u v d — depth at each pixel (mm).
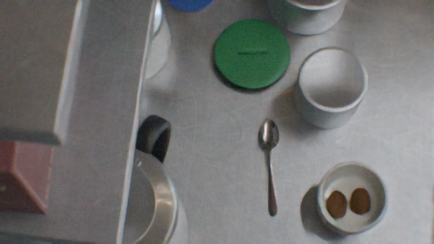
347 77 1094
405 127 1148
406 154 1135
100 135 716
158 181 961
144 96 1156
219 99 1156
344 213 1092
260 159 1129
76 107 724
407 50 1187
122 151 712
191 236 1093
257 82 1149
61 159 708
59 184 701
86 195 698
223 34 1172
